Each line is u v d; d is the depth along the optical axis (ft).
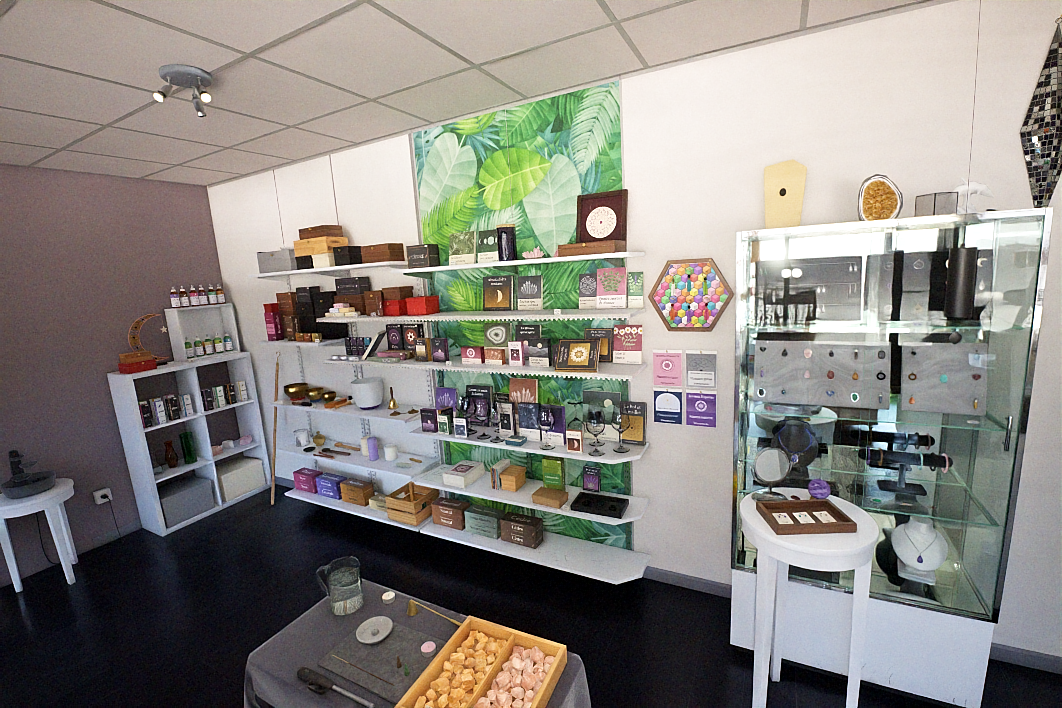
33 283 9.233
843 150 5.801
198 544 10.148
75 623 7.797
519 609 7.620
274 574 8.934
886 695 5.630
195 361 11.242
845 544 4.420
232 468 12.203
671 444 7.559
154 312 11.171
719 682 6.019
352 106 7.394
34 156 8.524
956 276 4.314
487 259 8.336
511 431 8.316
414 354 9.362
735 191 6.459
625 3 4.965
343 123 8.182
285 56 5.614
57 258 9.553
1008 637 5.886
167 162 9.702
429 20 5.055
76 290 9.848
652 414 7.616
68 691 6.403
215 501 11.811
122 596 8.476
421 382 9.843
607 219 7.245
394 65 6.086
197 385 11.170
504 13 5.018
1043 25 4.763
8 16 4.291
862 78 5.576
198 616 7.857
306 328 10.644
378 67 6.109
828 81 5.739
